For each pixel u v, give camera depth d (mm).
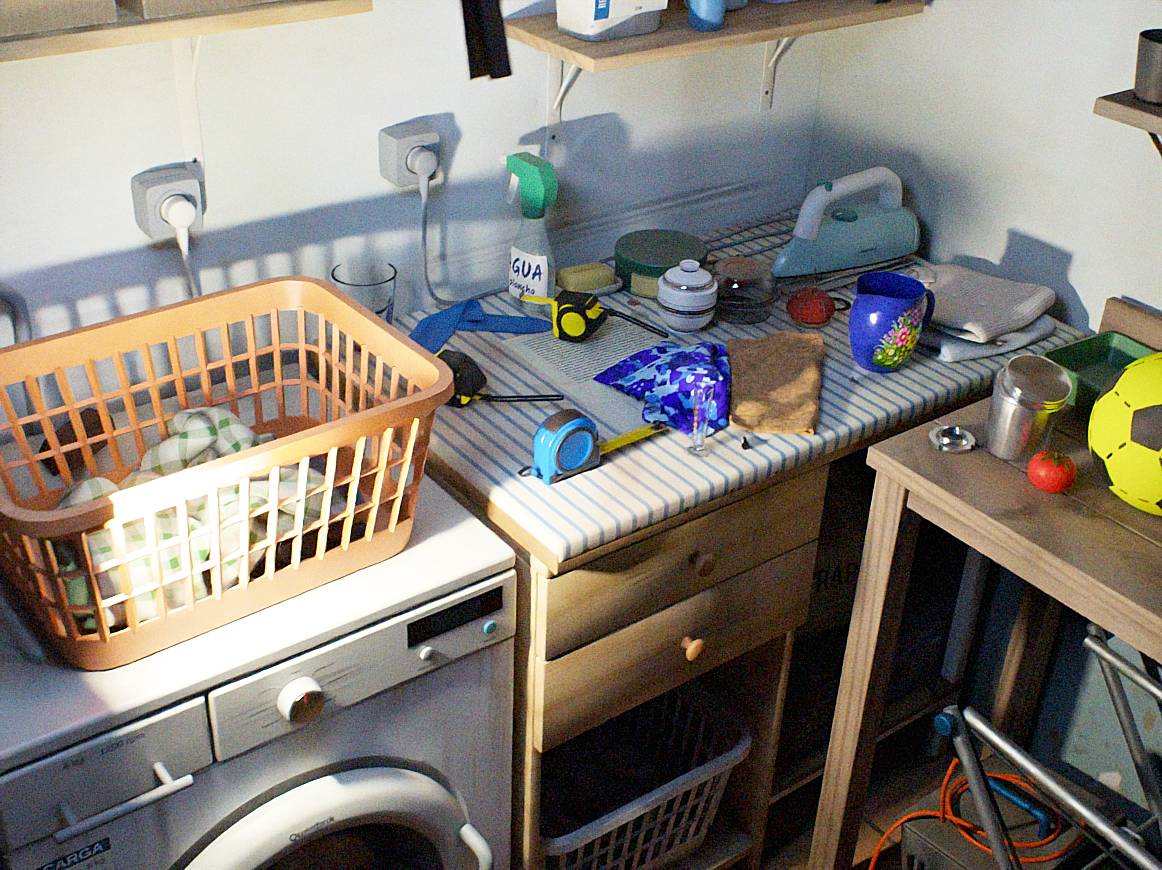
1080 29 1965
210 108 1744
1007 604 2386
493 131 2023
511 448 1727
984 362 1975
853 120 2357
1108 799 2326
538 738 1738
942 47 2166
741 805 2233
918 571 2539
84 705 1347
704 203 2354
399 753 1625
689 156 2284
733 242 2298
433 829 1653
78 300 1749
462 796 1733
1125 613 1548
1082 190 2037
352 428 1398
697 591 1796
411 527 1581
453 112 1967
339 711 1536
